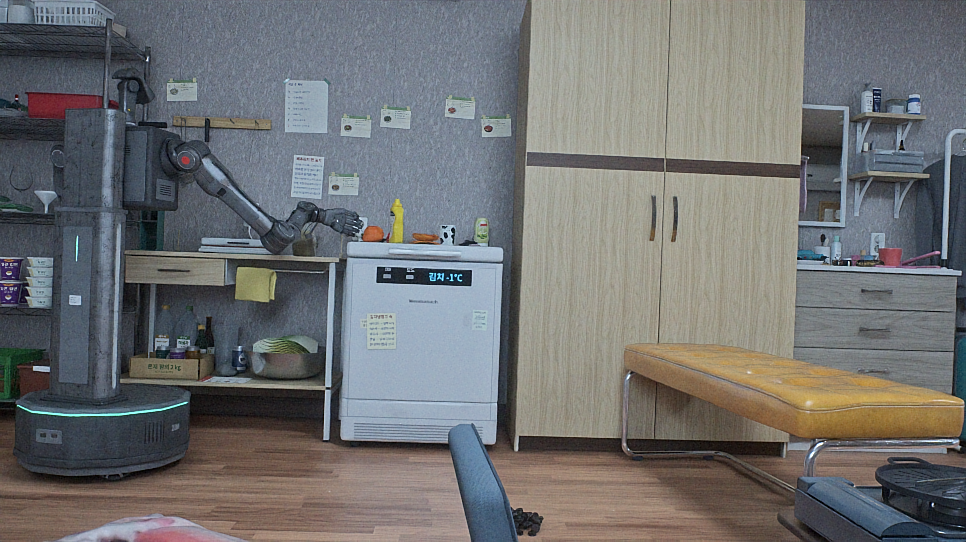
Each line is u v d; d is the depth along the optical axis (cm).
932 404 189.3
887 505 120.4
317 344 355.4
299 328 373.7
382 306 315.0
